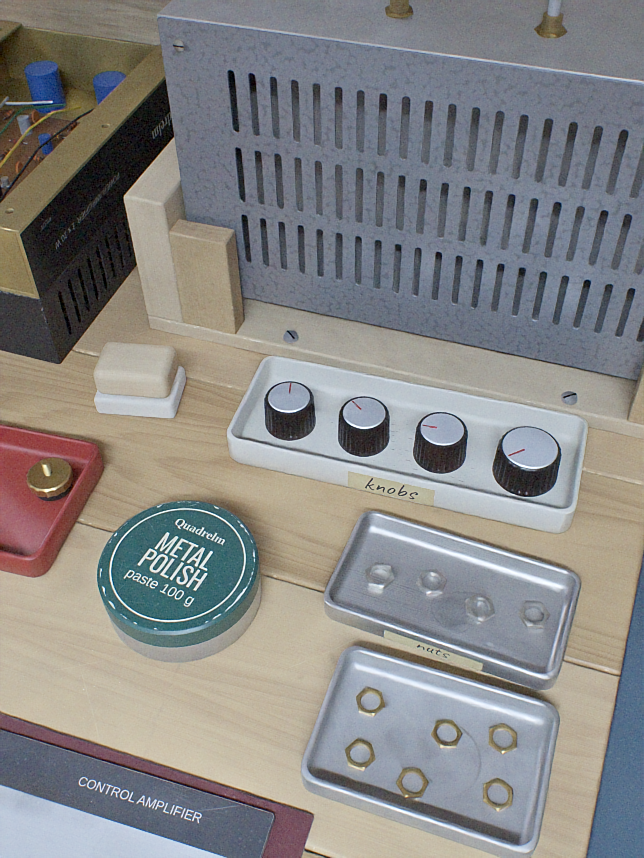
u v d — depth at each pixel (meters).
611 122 0.439
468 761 0.418
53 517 0.515
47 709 0.442
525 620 0.462
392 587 0.480
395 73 0.457
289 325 0.609
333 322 0.610
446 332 0.567
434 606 0.472
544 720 0.428
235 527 0.475
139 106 0.625
